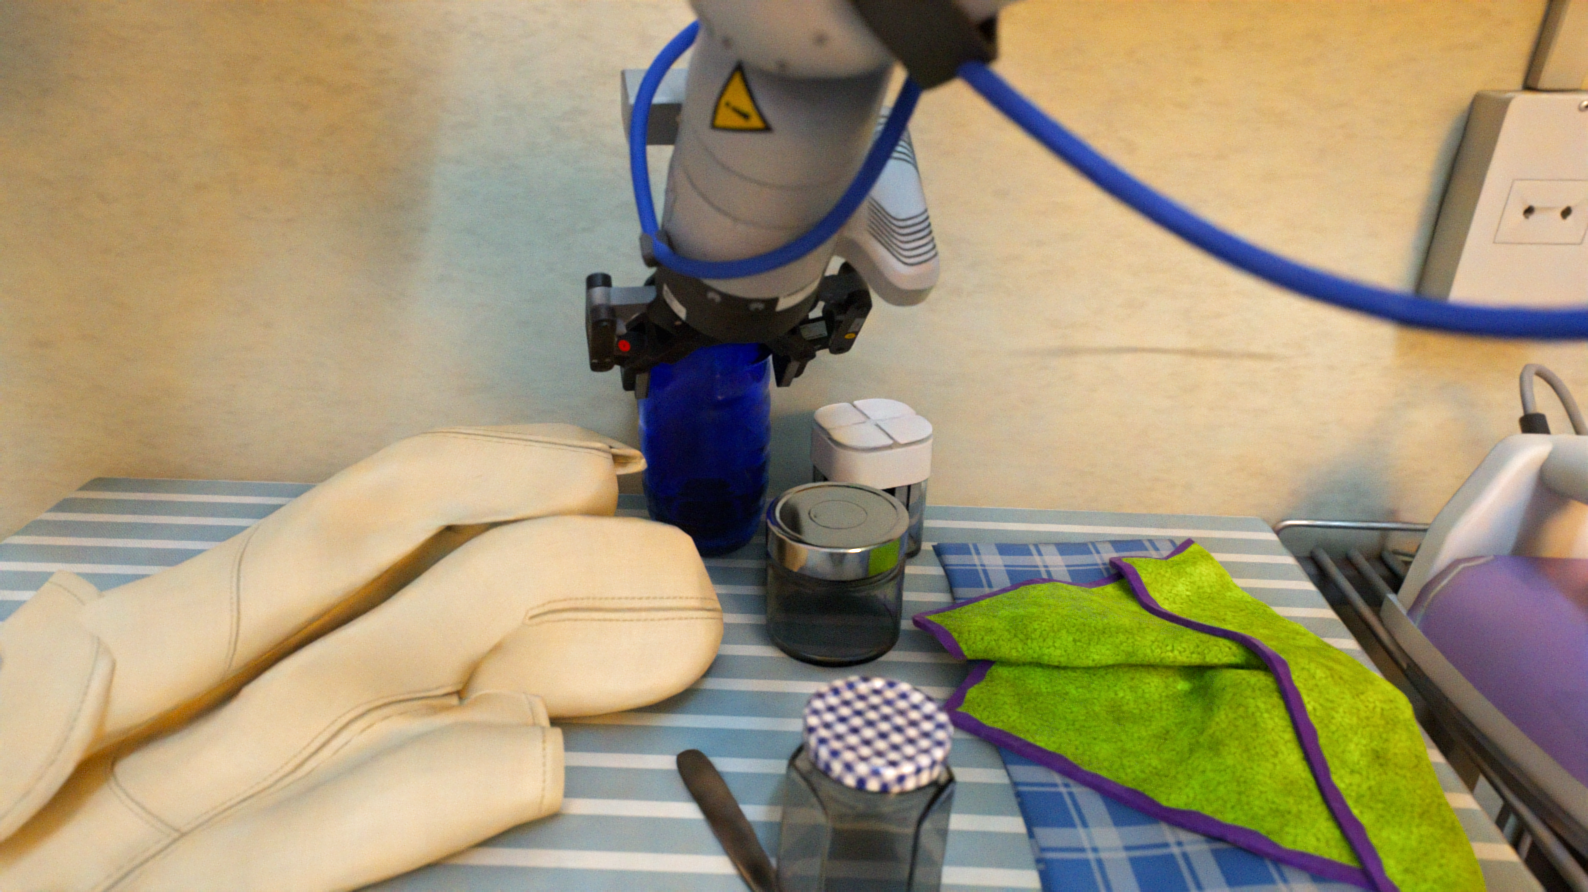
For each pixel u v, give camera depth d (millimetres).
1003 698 522
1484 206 603
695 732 505
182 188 662
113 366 715
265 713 462
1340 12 597
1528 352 677
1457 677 557
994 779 481
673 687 484
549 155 645
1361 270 658
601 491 554
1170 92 618
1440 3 594
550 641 468
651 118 480
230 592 460
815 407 710
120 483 717
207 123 645
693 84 362
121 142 651
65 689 429
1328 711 489
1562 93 581
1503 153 591
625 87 477
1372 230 648
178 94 638
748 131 352
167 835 430
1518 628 531
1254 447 711
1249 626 573
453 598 456
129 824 430
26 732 410
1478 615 552
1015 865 437
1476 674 545
